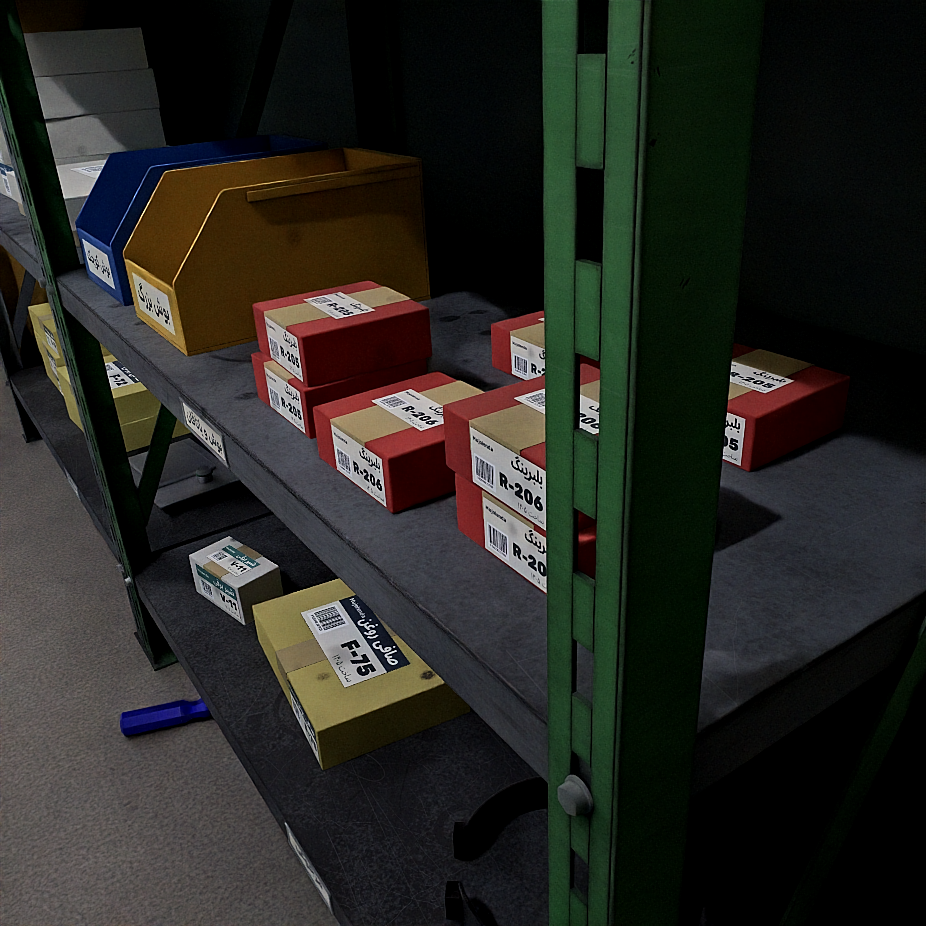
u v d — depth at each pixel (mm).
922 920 675
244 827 973
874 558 412
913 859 723
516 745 357
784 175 705
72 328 1045
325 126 1337
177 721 1109
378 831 776
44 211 984
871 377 606
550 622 301
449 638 382
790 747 838
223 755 1071
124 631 1304
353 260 770
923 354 652
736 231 231
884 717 400
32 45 1370
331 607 992
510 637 373
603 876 322
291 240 732
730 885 710
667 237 218
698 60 203
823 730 845
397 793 813
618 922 329
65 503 1674
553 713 318
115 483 1141
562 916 361
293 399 565
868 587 392
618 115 207
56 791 1033
